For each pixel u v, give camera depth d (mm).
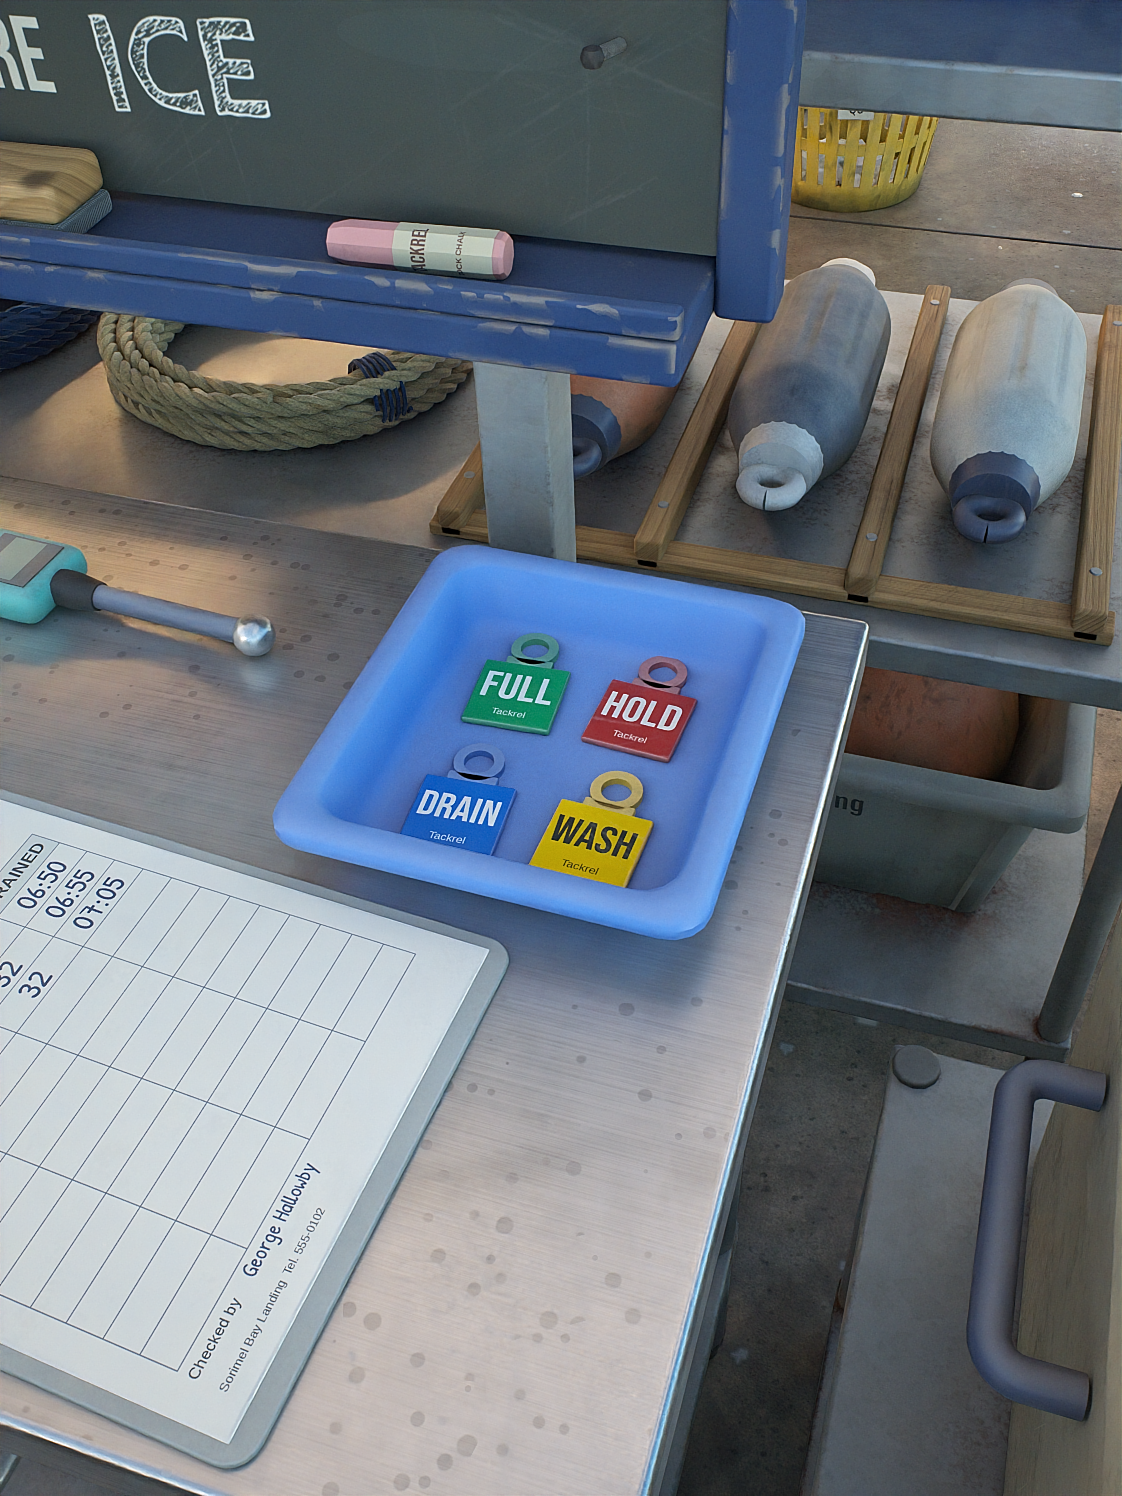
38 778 702
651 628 734
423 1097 562
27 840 666
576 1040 583
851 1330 872
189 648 768
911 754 1379
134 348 1331
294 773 698
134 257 695
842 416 1156
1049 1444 666
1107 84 773
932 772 1283
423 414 1333
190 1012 594
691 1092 564
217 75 696
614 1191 535
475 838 652
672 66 626
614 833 651
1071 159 3208
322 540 832
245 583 806
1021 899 1478
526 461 829
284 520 1222
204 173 737
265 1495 464
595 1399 482
